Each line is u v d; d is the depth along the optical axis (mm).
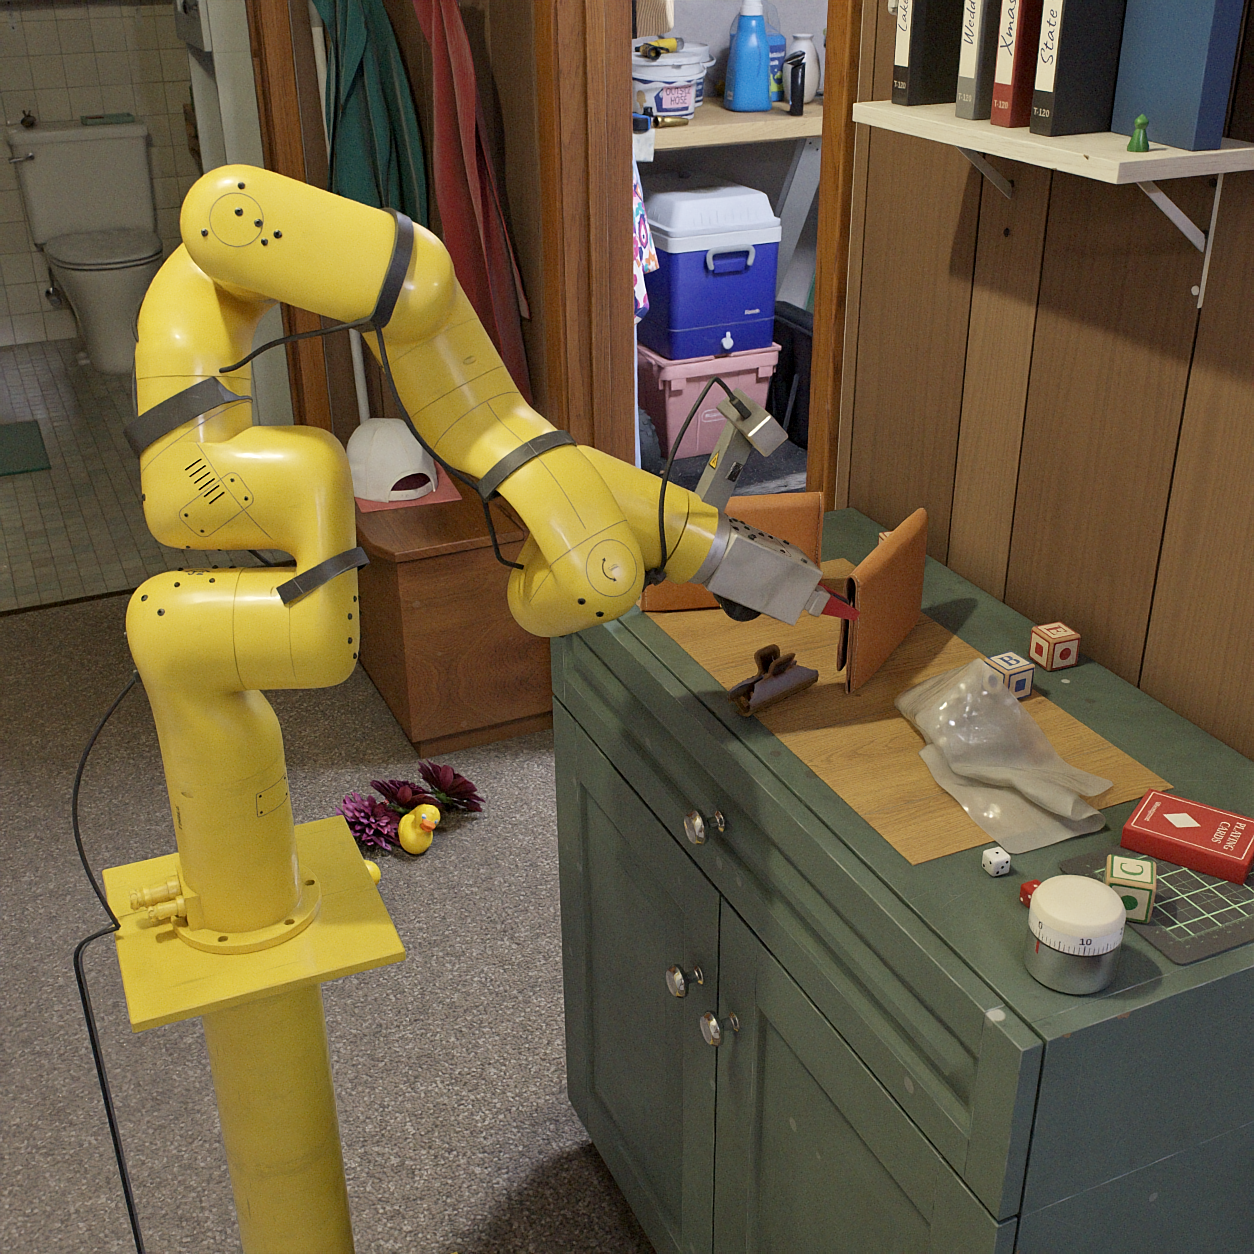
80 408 4874
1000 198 1437
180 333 1110
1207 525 1272
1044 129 1188
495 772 2859
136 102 5388
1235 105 1159
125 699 3131
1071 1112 1016
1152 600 1356
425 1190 1950
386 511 2857
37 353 5448
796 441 4482
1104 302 1334
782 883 1254
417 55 3003
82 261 4876
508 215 2699
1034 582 1504
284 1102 1320
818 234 1737
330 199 1055
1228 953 1049
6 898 2521
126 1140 2033
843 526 1740
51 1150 2018
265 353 3942
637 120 3831
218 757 1163
